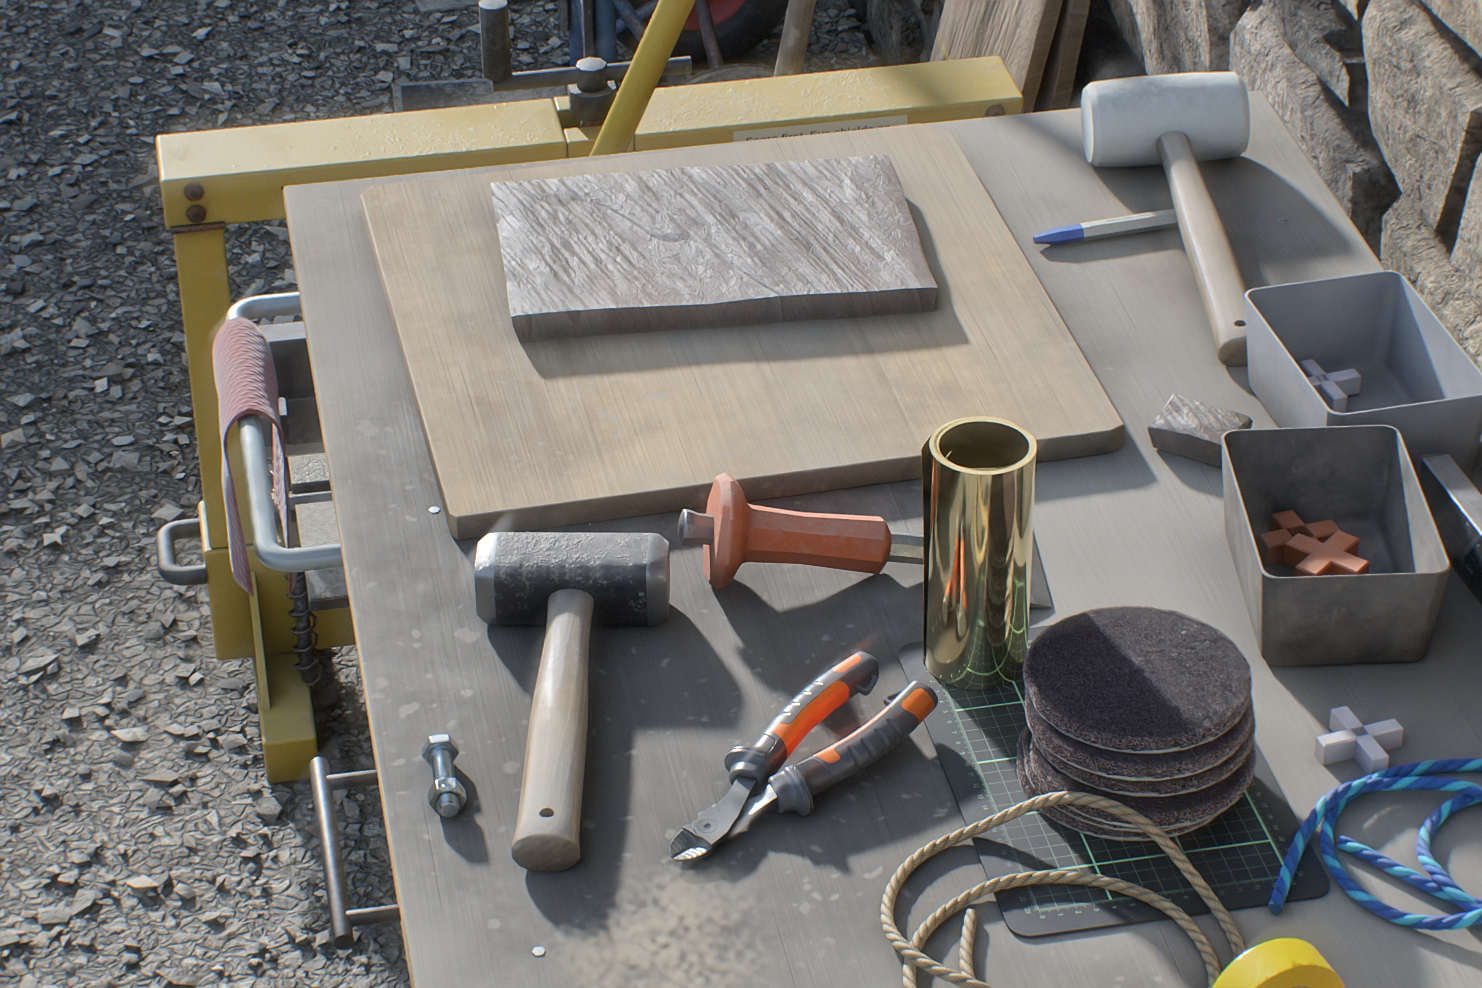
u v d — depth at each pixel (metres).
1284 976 1.732
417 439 2.272
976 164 2.576
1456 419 2.176
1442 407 2.167
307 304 2.418
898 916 1.871
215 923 3.102
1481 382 2.189
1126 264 2.450
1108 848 1.913
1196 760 1.882
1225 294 2.361
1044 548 2.159
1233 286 2.369
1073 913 1.868
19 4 4.654
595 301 2.340
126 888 3.143
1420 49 2.599
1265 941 1.851
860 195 2.459
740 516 2.087
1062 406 2.262
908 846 1.920
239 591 3.298
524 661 2.068
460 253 2.439
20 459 3.737
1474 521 2.098
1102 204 2.523
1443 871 1.874
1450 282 2.609
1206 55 3.113
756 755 1.953
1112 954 1.844
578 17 4.387
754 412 2.261
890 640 2.080
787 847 1.921
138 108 4.404
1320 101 2.842
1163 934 1.857
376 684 2.051
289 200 2.543
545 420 2.256
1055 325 2.347
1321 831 1.917
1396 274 2.296
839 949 1.850
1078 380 2.288
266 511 2.299
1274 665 2.051
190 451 3.745
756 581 2.133
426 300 2.385
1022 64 3.454
